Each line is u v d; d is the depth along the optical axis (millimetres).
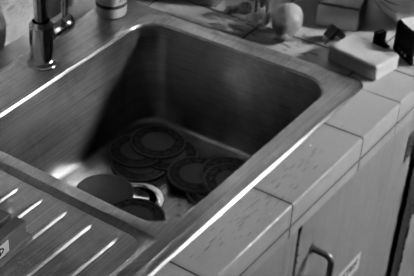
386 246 1906
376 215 1789
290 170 1513
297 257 1575
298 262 1584
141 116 1965
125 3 1879
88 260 1391
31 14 1869
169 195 1788
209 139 1905
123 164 1844
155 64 1908
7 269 1391
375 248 1859
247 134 1842
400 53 1727
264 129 1811
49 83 1736
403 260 2031
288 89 1740
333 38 1770
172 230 1422
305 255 1596
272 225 1425
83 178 1841
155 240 1408
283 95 1752
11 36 1851
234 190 1479
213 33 1825
